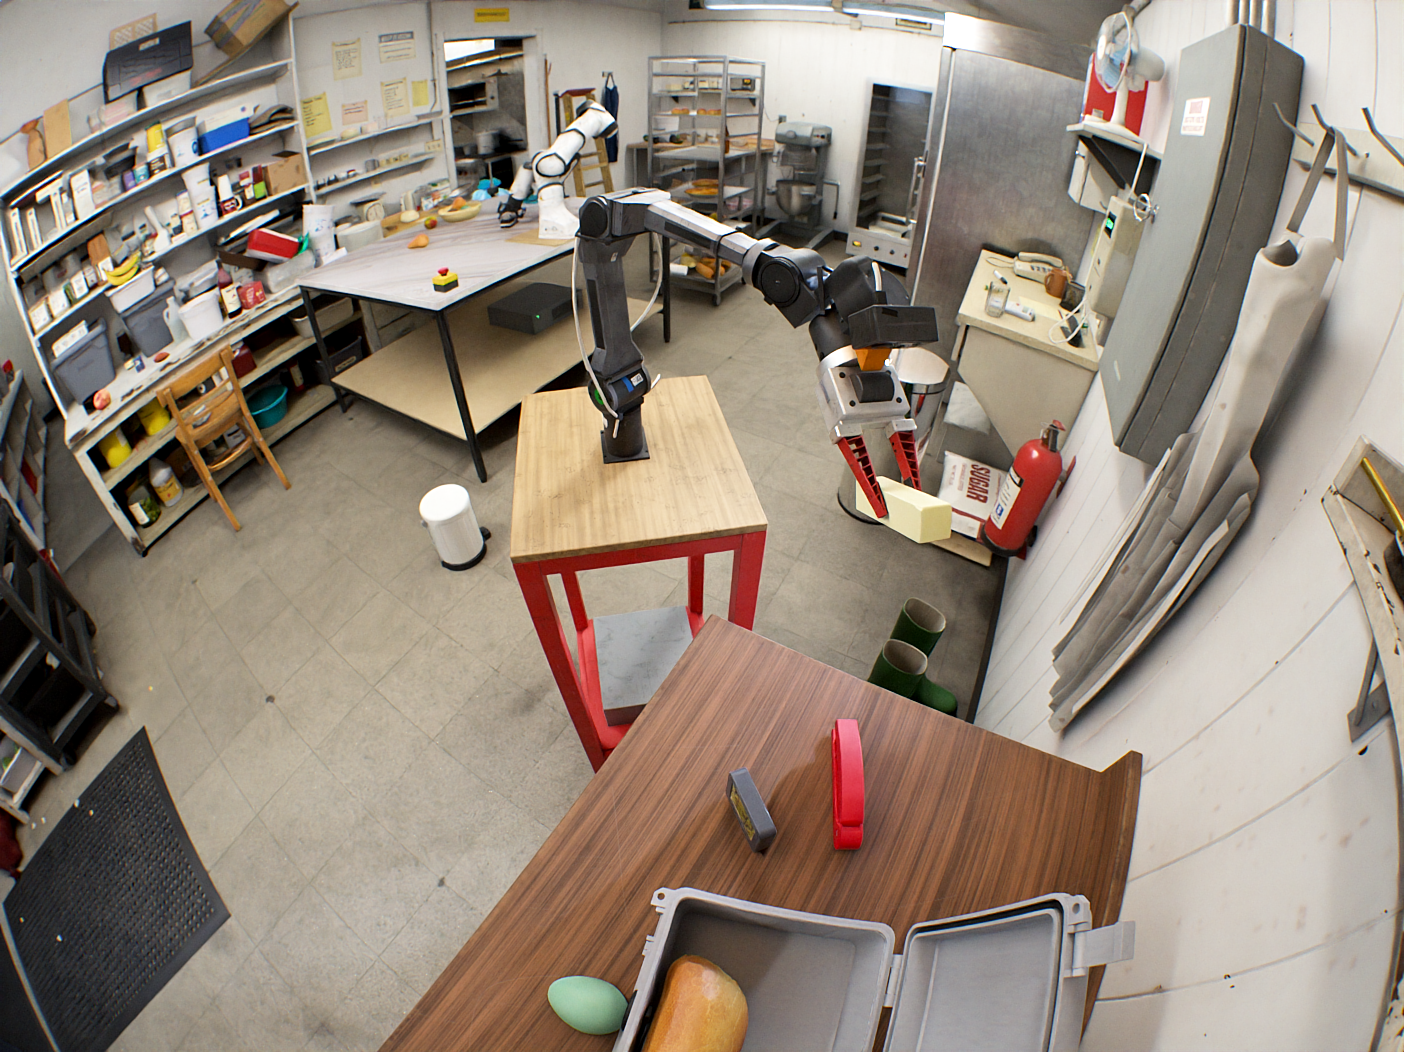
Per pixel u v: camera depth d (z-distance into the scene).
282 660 1.537
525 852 1.206
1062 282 1.686
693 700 0.643
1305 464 0.336
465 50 3.353
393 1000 0.837
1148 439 0.712
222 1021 0.591
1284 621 0.319
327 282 1.973
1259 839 0.230
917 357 1.816
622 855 0.501
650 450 0.942
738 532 0.821
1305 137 0.258
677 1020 0.310
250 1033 0.605
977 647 1.708
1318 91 0.216
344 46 2.064
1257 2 0.246
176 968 0.643
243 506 2.092
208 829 1.034
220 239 1.938
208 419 1.820
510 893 0.457
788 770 0.579
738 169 5.109
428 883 1.101
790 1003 0.381
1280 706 0.283
